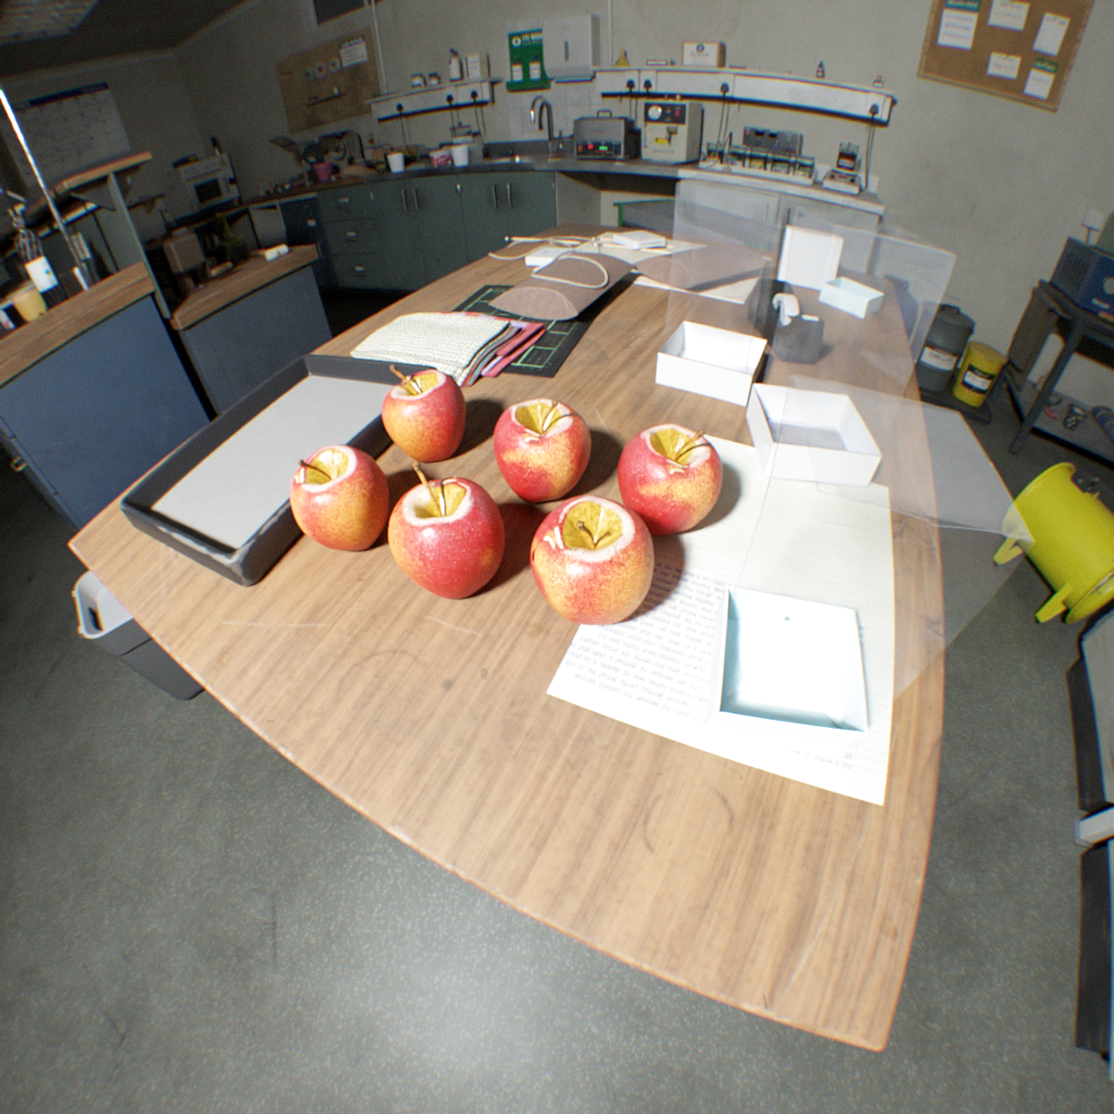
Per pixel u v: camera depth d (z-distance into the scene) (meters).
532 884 0.223
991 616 1.274
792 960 0.187
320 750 0.272
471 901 0.905
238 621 0.337
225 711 1.199
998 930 0.721
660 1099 0.625
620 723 0.280
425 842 0.238
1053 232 1.473
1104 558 0.978
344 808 1.037
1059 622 1.228
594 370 0.549
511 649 0.316
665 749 0.268
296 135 2.938
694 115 1.817
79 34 1.645
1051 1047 0.530
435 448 0.420
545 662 0.309
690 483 0.319
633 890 0.219
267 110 2.826
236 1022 0.697
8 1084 0.498
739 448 0.444
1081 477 1.079
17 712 1.158
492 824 0.244
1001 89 1.201
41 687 1.227
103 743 1.112
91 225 0.987
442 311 0.706
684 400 0.501
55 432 0.958
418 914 0.885
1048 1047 0.532
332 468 0.346
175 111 2.888
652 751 0.267
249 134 3.053
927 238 1.860
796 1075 0.622
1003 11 0.986
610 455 0.441
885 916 0.192
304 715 0.287
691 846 0.231
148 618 0.341
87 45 1.832
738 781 0.252
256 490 0.427
